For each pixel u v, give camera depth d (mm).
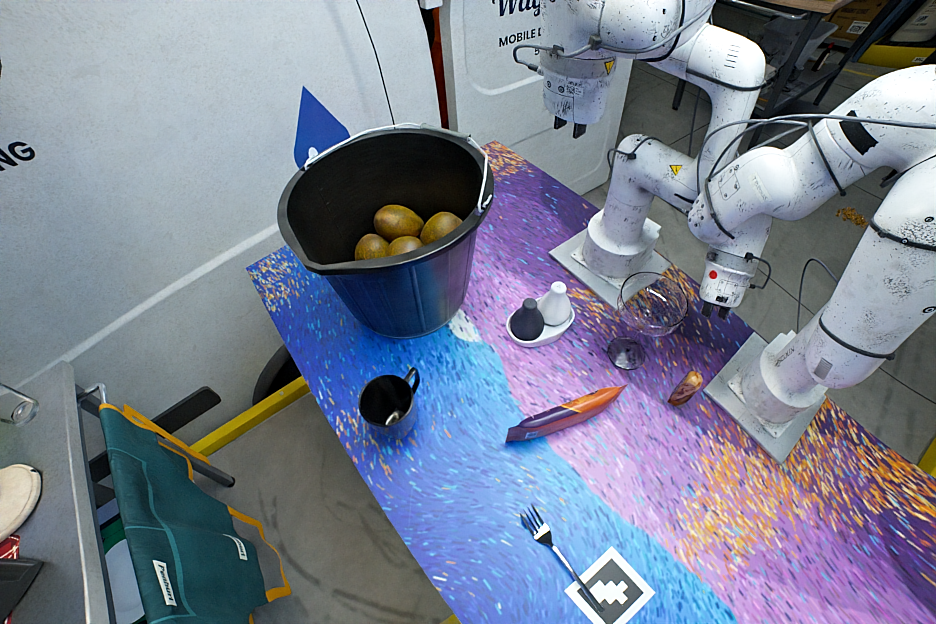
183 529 681
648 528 556
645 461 614
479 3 1030
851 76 2867
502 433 662
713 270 545
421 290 626
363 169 742
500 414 681
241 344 1295
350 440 673
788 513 534
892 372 1352
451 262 613
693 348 719
